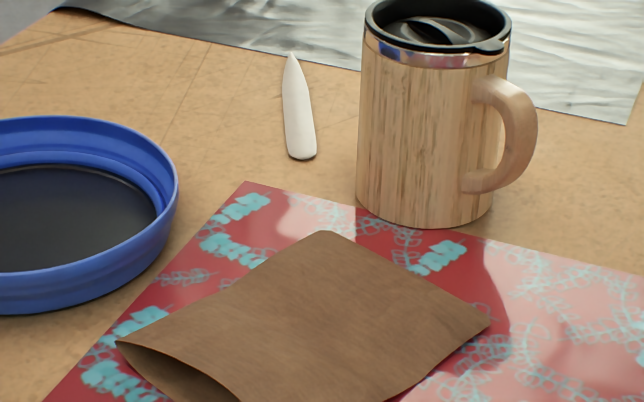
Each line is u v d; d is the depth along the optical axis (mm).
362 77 721
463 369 624
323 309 656
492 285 687
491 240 726
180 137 830
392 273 676
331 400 581
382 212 740
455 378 618
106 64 926
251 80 907
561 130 848
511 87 677
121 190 764
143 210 745
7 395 603
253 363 592
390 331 636
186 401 598
